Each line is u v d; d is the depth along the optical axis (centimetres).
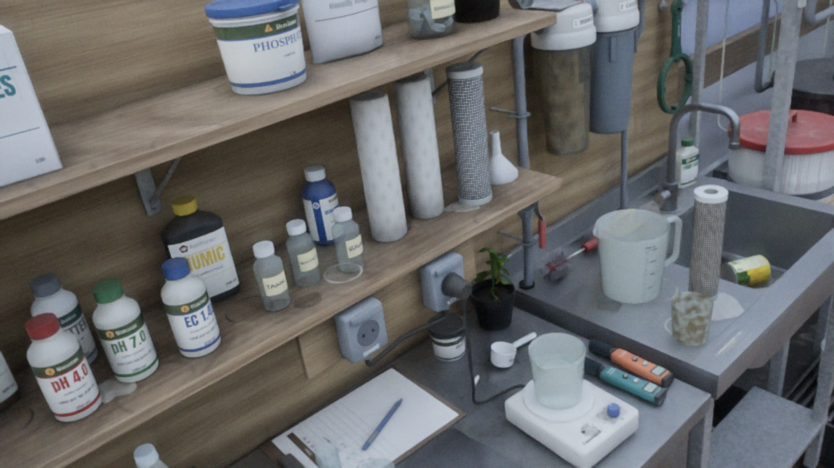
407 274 118.3
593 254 175.4
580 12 141.4
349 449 129.4
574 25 141.7
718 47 225.3
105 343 90.9
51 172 77.5
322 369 111.3
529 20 117.5
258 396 131.3
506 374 143.6
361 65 103.8
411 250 117.0
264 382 131.4
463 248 126.1
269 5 90.4
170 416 119.8
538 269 167.4
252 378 129.2
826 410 204.2
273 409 134.6
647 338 143.6
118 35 97.4
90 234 102.4
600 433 119.3
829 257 161.7
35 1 89.7
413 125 118.4
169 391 91.2
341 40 107.0
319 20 105.0
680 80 214.3
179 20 102.5
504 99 154.5
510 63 152.7
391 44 113.9
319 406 142.5
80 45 94.6
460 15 121.4
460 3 120.0
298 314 103.8
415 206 126.1
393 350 152.8
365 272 112.4
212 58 107.4
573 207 184.3
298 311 104.6
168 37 102.1
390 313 118.1
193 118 89.6
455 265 119.2
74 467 110.6
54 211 98.2
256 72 94.2
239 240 119.4
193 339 95.5
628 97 161.8
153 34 100.6
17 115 73.8
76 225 100.7
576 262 173.0
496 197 131.3
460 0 119.7
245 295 110.5
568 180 179.4
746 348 137.3
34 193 73.3
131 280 108.5
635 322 148.8
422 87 116.0
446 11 112.4
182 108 94.5
